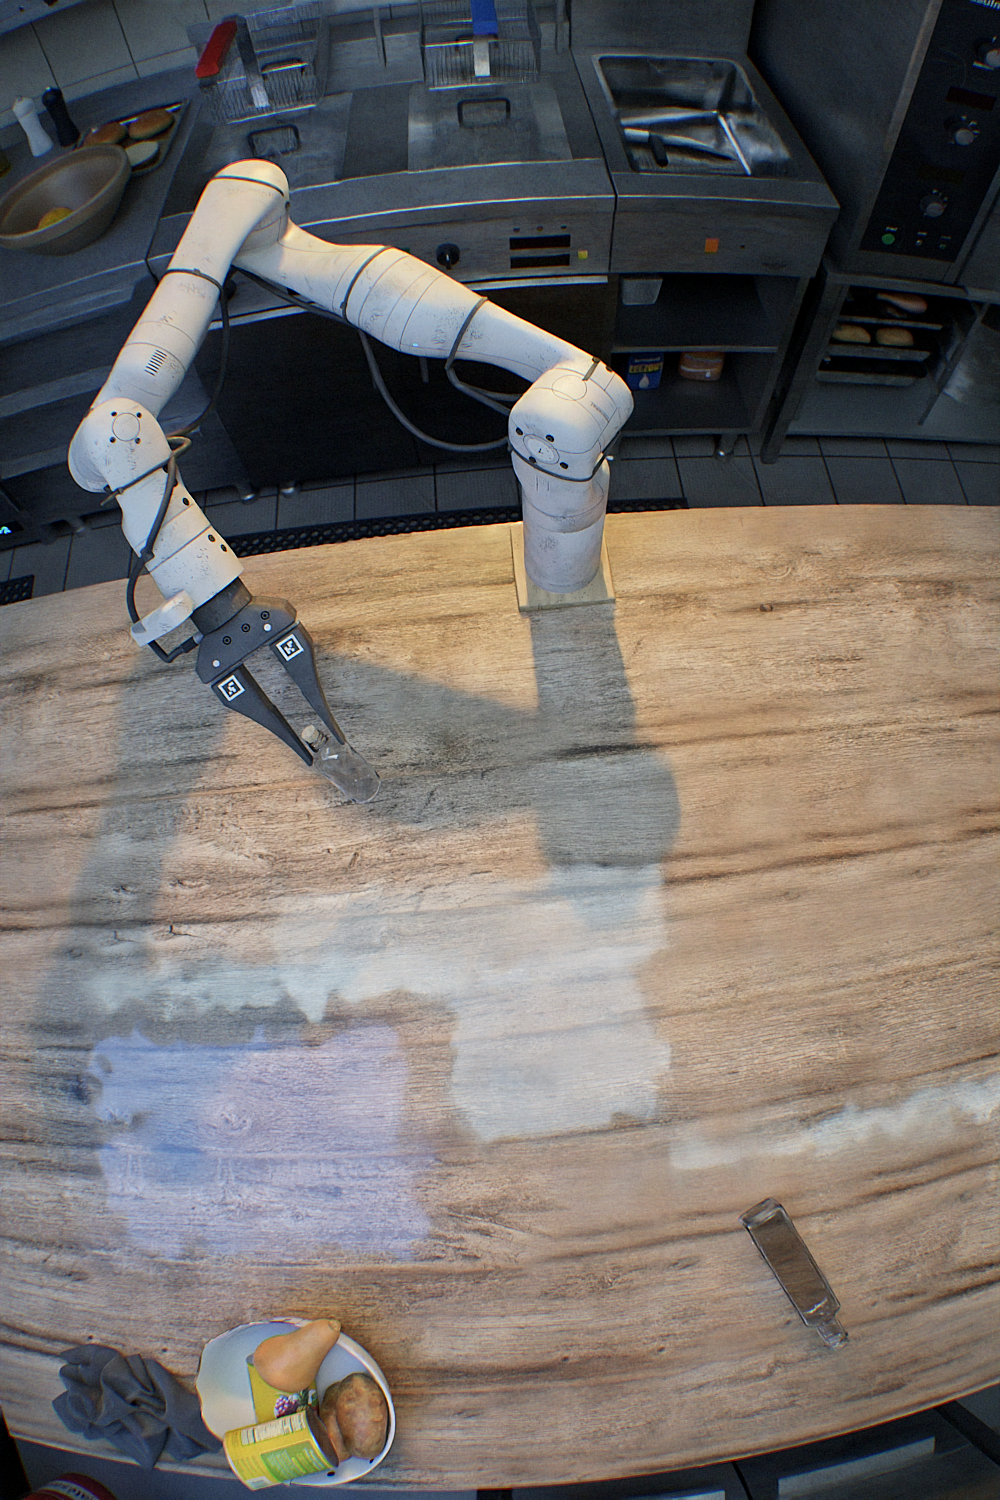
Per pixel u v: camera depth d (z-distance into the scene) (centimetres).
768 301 161.8
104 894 96.3
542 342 75.0
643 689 102.7
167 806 99.2
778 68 130.6
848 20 96.4
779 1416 79.0
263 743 101.2
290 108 129.7
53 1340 80.4
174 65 132.1
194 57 131.5
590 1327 83.1
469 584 106.5
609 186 119.9
